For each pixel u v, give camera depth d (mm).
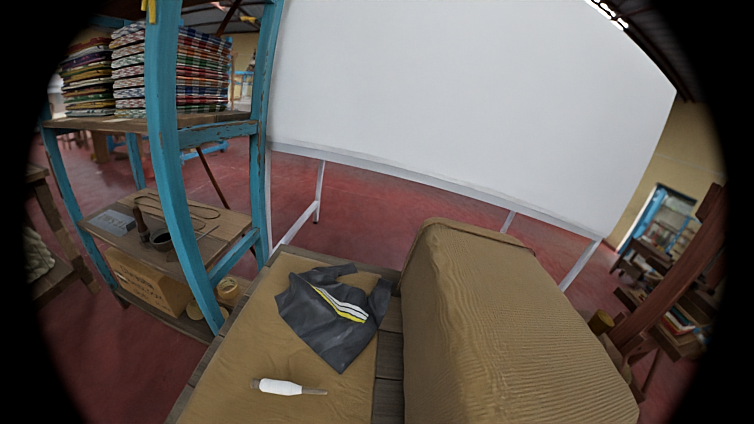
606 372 200
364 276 739
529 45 436
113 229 428
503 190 675
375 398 390
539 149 589
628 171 556
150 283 509
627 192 597
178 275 410
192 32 277
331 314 541
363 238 1720
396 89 557
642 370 803
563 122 530
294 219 1724
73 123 208
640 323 515
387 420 349
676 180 2076
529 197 675
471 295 336
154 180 1685
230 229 626
